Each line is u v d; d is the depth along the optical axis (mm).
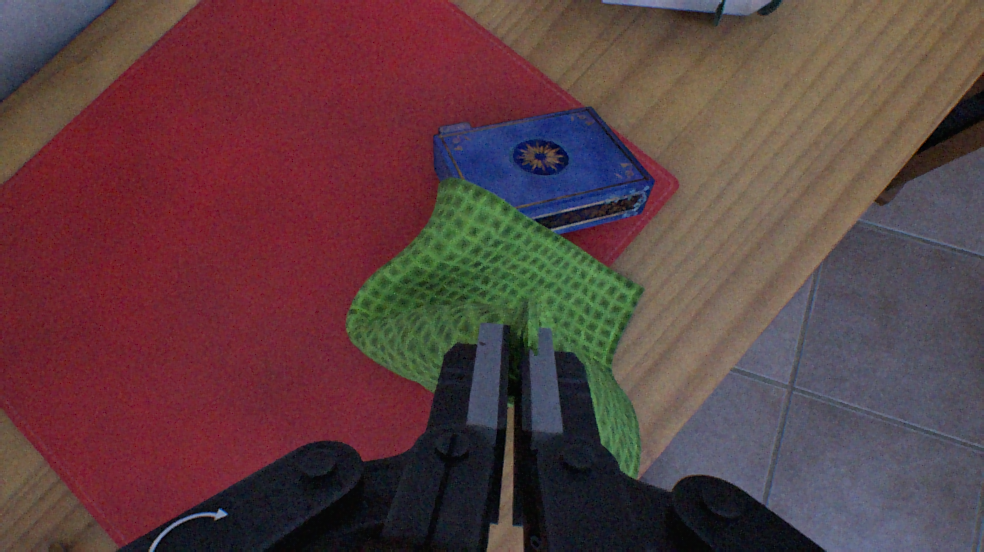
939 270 826
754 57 307
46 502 279
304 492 67
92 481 275
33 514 278
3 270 300
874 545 758
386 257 290
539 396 89
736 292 282
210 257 295
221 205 301
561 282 271
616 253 285
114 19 333
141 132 312
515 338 112
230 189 303
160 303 292
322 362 281
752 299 281
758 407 801
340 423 275
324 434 274
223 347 285
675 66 308
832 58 304
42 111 323
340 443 75
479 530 63
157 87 317
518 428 93
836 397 798
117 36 331
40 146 319
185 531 61
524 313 112
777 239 286
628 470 160
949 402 789
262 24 322
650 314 282
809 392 803
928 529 758
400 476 76
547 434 81
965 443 779
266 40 320
